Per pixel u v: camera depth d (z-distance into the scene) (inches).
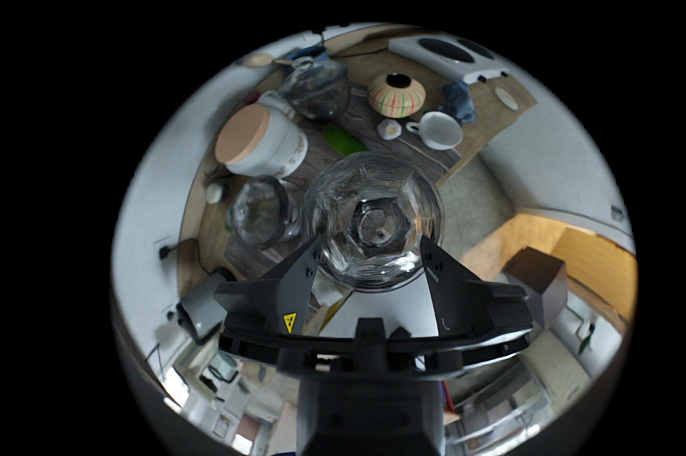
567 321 40.58
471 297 2.66
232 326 2.31
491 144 25.84
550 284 29.40
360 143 9.71
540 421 36.99
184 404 20.89
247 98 3.23
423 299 18.09
